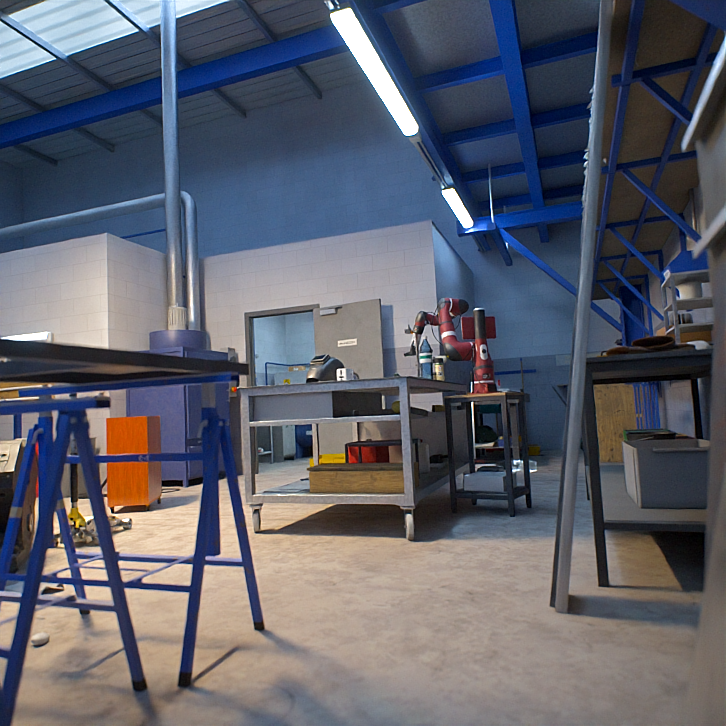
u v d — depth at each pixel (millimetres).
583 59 4779
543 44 4552
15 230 8616
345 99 10391
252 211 10940
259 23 8460
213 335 7653
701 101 1094
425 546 3066
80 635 2019
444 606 2128
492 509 4051
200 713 1442
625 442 2994
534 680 1527
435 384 3976
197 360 1753
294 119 10735
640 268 6021
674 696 1410
